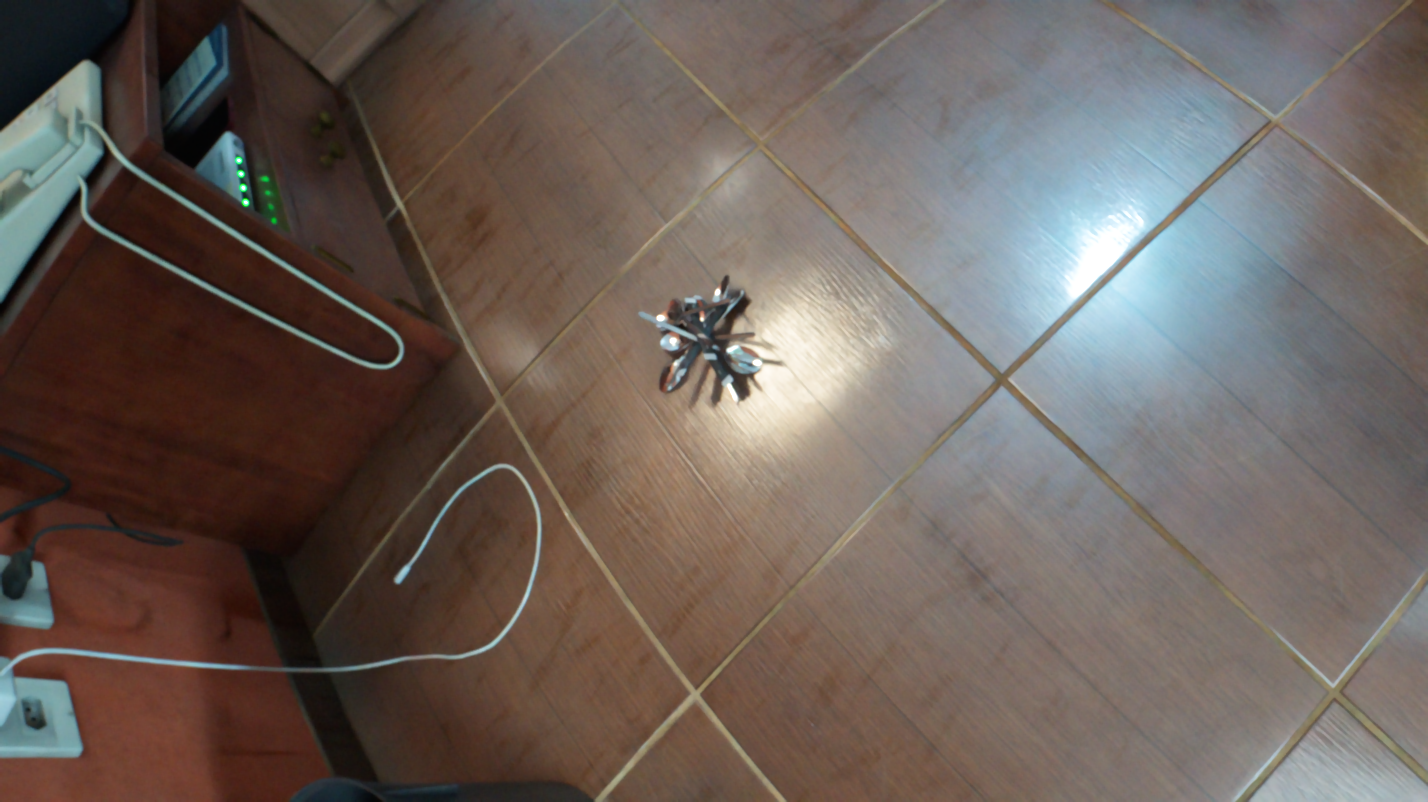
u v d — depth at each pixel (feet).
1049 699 2.262
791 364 2.559
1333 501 2.434
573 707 2.216
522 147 2.860
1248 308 2.620
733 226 2.716
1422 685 2.269
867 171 2.777
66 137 1.026
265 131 1.917
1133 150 2.799
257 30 2.266
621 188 2.779
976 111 2.853
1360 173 2.782
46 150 0.984
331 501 2.381
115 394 1.376
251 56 2.083
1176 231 2.702
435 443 2.472
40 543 1.217
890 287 2.639
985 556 2.382
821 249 2.684
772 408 2.514
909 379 2.544
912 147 2.806
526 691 2.224
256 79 2.036
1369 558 2.383
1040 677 2.280
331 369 2.103
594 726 2.202
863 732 2.225
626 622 2.303
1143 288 2.638
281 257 1.721
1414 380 2.550
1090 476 2.455
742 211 2.735
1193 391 2.535
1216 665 2.292
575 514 2.402
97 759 1.090
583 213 2.749
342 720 2.108
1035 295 2.630
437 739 2.156
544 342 2.588
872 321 2.603
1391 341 2.590
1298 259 2.675
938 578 2.362
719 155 2.812
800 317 2.608
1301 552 2.389
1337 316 2.614
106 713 1.190
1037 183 2.757
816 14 3.020
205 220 1.430
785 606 2.330
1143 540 2.399
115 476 1.468
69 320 1.161
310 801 1.327
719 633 2.301
